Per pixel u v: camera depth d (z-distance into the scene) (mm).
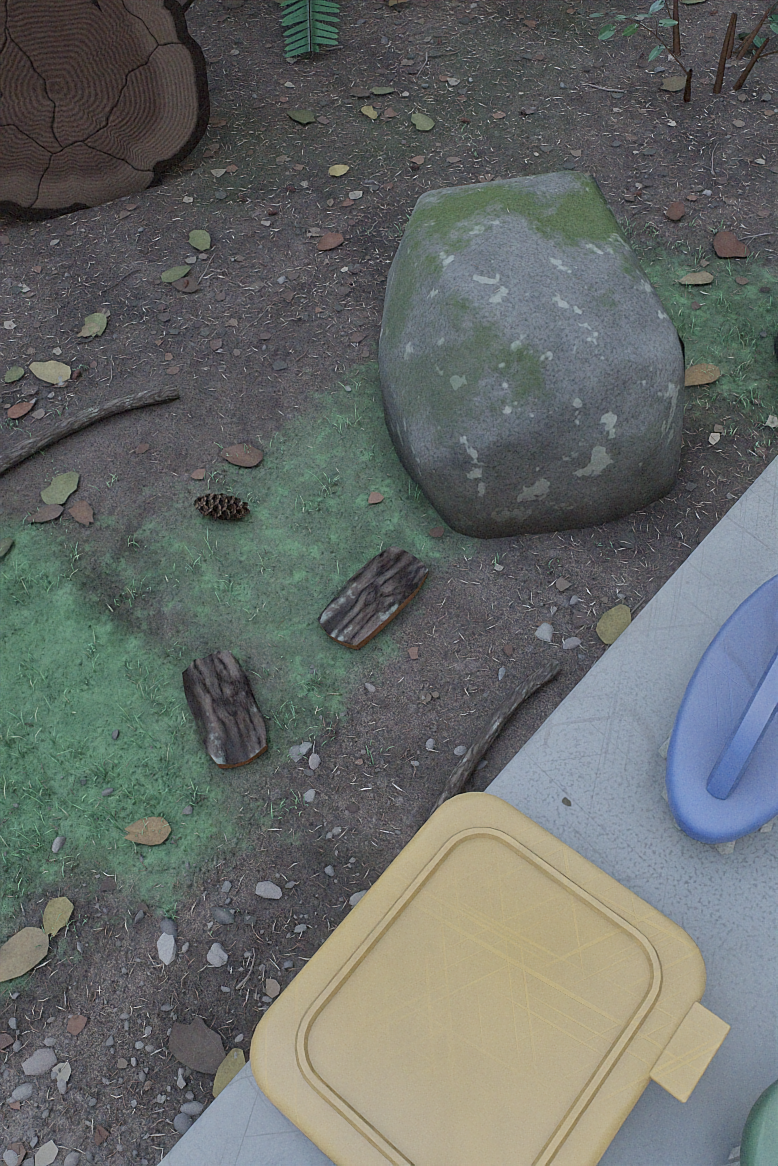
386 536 1522
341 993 367
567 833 450
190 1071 1127
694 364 1679
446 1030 358
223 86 2225
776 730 432
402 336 1430
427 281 1391
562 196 1482
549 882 385
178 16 1826
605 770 466
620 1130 385
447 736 1335
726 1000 409
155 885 1246
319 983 369
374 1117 344
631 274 1398
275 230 1936
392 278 1510
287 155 2068
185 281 1858
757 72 2142
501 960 370
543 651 1397
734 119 2051
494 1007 361
